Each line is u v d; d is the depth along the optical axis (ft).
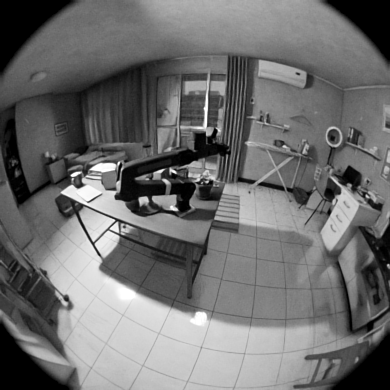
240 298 3.044
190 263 2.135
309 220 5.807
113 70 6.249
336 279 2.907
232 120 6.778
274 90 5.711
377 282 1.206
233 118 7.156
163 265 3.859
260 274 3.647
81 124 10.297
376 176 2.609
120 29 2.076
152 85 7.297
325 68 2.963
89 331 1.680
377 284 1.243
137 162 1.415
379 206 2.219
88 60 3.562
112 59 4.538
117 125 9.109
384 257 1.317
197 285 3.389
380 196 2.252
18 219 2.572
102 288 2.861
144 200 2.402
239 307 2.824
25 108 3.298
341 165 5.347
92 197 2.299
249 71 5.554
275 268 3.780
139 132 8.895
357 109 3.125
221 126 7.257
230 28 2.645
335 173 5.093
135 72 6.448
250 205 6.763
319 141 6.139
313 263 3.721
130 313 2.473
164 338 2.077
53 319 1.384
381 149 2.107
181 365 1.515
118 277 3.281
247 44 3.686
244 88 5.774
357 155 3.880
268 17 1.429
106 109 8.540
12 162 3.806
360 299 1.433
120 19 1.466
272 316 2.481
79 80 5.712
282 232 5.170
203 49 4.812
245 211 6.332
